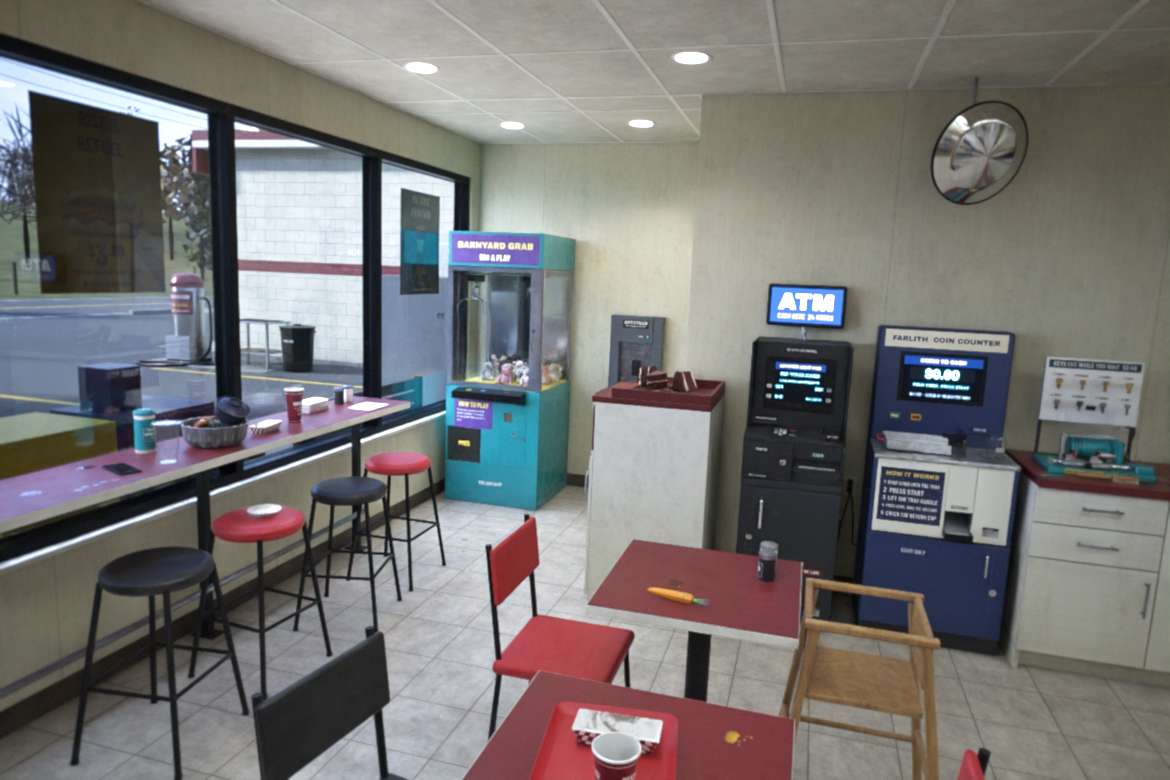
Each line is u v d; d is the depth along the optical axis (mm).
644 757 1529
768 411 3891
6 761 2568
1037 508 3355
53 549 2791
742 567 2570
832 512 3679
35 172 2722
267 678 3144
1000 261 3822
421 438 5475
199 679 2635
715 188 4162
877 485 3626
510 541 2543
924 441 3843
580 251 5913
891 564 3636
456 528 5053
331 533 3839
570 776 1462
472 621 3729
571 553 4689
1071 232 3720
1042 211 3743
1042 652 3426
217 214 3571
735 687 3226
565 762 1503
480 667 3302
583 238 5893
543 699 1726
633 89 4074
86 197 2919
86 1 2771
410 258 5279
